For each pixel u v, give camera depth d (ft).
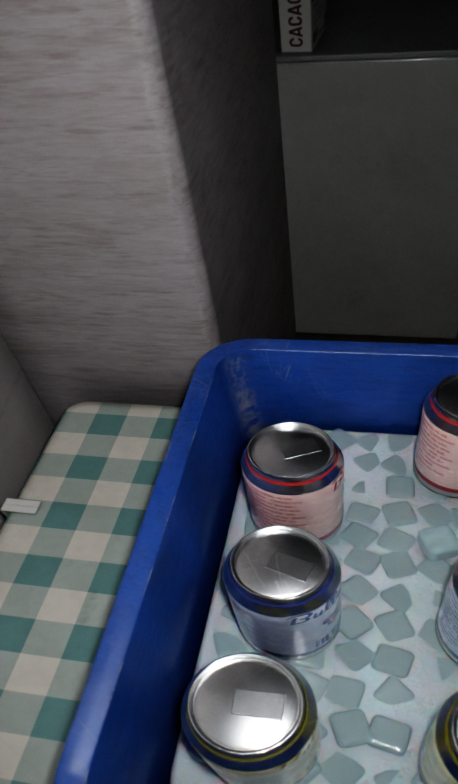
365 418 2.079
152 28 1.482
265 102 2.682
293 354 1.919
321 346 1.910
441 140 4.349
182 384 2.493
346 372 1.940
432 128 4.293
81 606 1.900
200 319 2.191
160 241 1.946
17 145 1.758
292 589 1.300
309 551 1.357
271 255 3.103
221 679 1.189
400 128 4.328
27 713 1.700
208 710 1.153
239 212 2.410
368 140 4.430
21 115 1.683
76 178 1.813
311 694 1.186
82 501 2.167
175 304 2.150
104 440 2.350
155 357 2.388
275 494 1.522
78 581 1.959
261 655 1.204
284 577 1.320
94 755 1.190
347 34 4.254
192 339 2.276
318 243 5.187
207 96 1.907
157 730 1.470
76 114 1.656
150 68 1.538
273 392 2.054
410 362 1.872
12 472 2.585
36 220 1.957
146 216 1.879
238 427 2.106
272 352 1.926
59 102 1.637
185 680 1.644
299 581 1.311
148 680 1.422
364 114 4.290
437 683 1.517
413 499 1.877
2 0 1.461
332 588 1.325
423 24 4.256
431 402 1.636
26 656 1.809
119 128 1.669
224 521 1.966
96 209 1.888
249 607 1.319
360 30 4.286
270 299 3.177
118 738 1.282
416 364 1.874
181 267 2.015
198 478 1.739
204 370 1.883
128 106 1.616
